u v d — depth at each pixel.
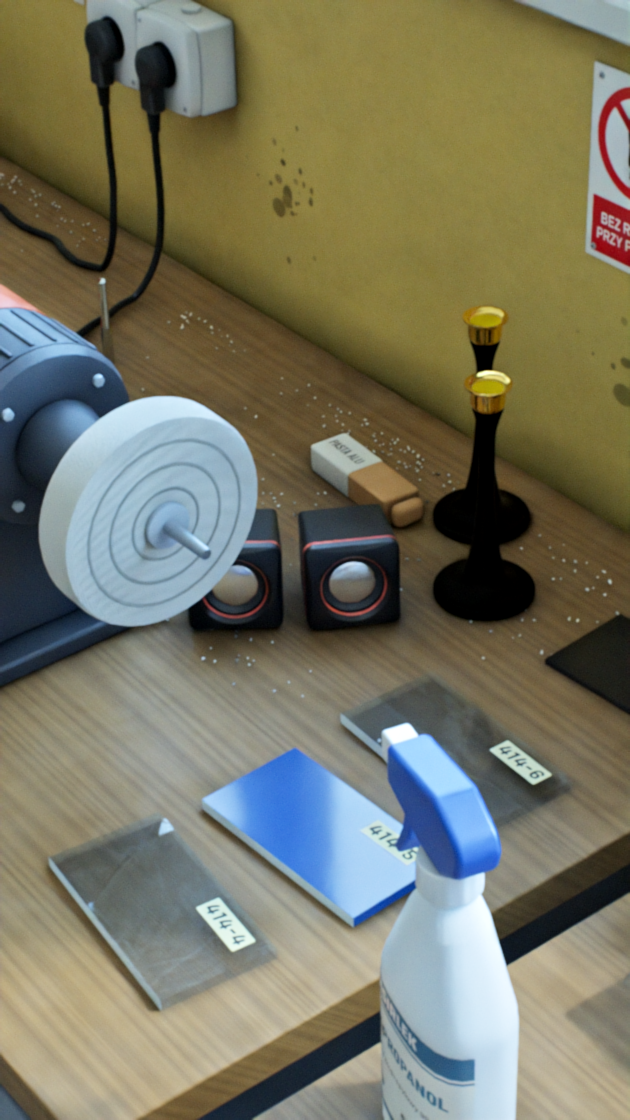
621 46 1.542
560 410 1.749
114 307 2.013
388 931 1.347
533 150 1.660
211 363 1.944
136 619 1.414
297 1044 1.293
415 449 1.814
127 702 1.543
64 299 2.053
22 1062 1.266
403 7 1.724
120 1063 1.263
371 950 1.333
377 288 1.893
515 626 1.605
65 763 1.489
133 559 1.389
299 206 1.945
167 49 1.930
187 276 2.086
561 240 1.672
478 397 1.534
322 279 1.958
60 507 1.350
